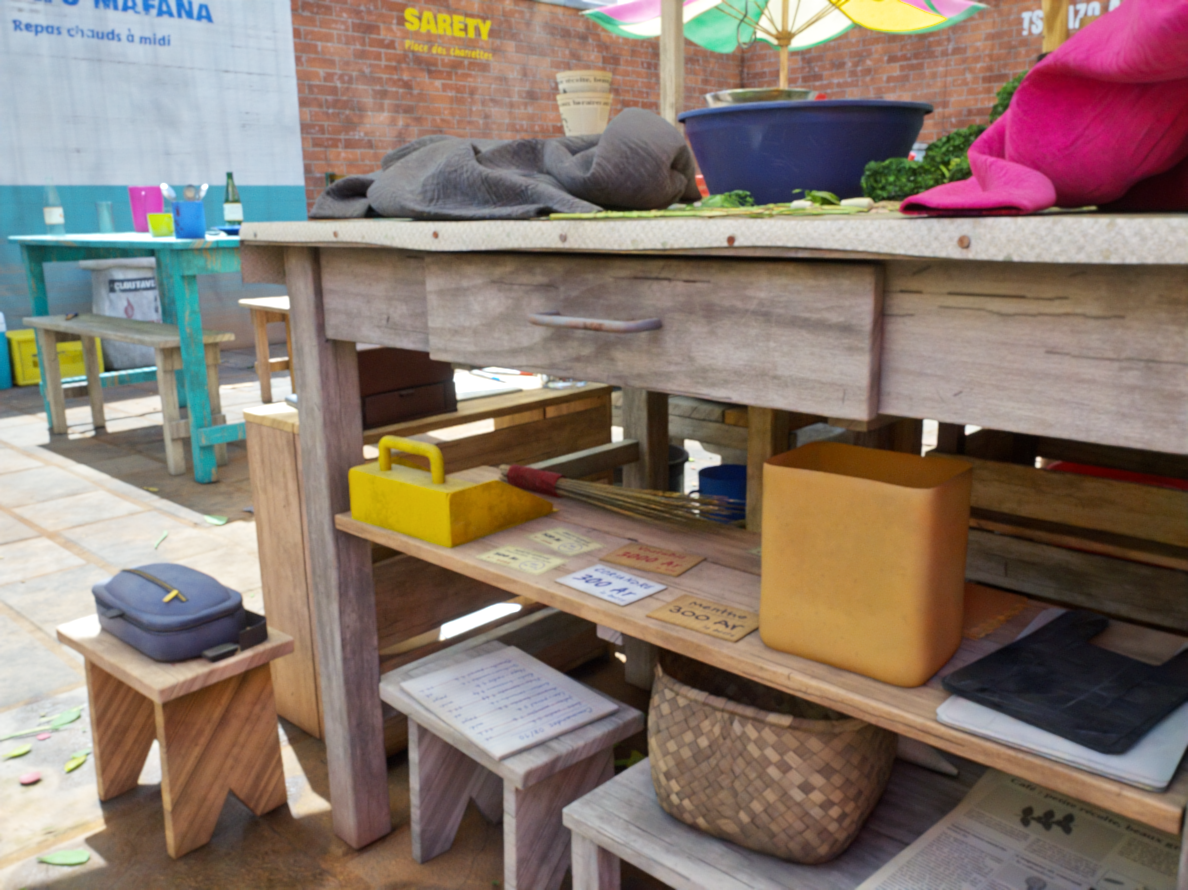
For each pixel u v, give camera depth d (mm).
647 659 1661
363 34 6334
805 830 859
